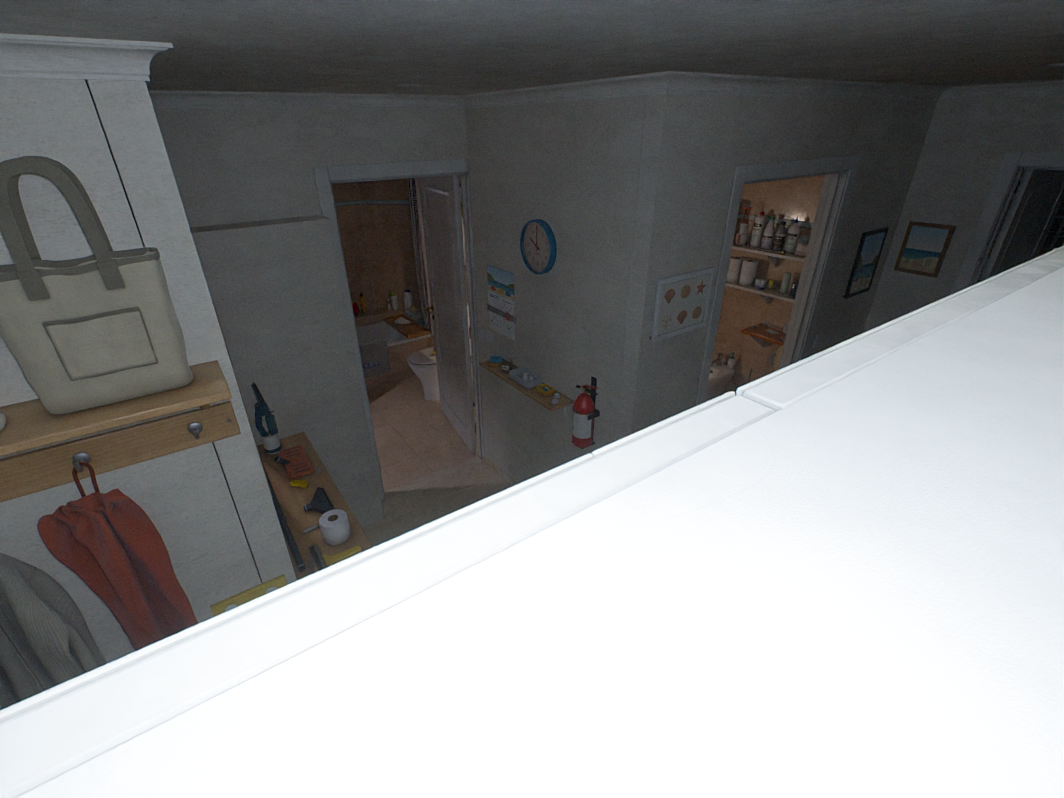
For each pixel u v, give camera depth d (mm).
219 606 1578
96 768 83
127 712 94
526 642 102
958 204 3015
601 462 161
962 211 3009
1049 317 262
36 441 996
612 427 2601
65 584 1325
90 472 1203
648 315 2233
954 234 3068
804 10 823
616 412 2542
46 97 981
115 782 81
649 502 139
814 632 103
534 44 1112
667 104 1847
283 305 2585
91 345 1039
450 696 92
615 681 94
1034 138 2690
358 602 115
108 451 1248
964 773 80
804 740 85
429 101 2763
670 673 96
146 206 1127
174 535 1435
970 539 125
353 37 987
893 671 95
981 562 118
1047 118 2633
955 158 2970
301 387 2799
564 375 2824
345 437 3068
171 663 102
